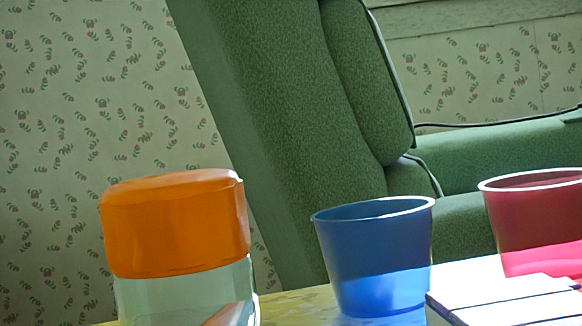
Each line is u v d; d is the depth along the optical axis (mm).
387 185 1448
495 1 2379
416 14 2355
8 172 2269
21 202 2277
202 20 1481
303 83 1402
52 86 2269
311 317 469
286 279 1783
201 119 2319
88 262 2307
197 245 432
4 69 2252
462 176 1972
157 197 429
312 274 1468
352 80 1419
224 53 1424
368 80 1420
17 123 2264
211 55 1540
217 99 1682
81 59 2273
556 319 323
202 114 2319
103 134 2292
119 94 2290
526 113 2424
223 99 1612
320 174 1414
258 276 2363
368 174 1429
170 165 2317
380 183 1438
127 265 436
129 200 432
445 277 505
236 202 445
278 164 1425
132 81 2292
